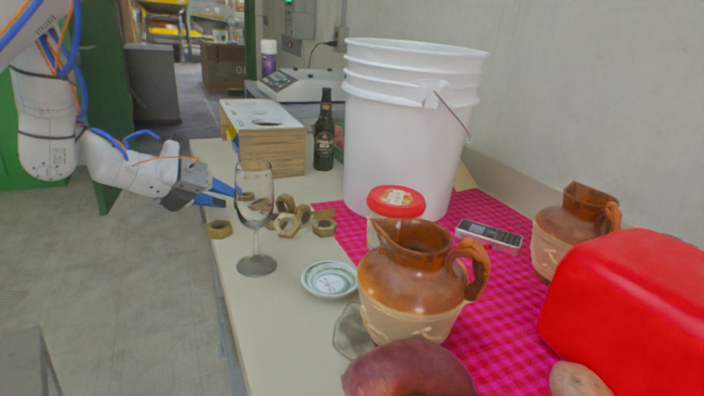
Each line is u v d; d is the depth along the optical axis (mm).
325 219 826
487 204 1013
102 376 1471
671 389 414
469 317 616
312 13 2183
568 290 504
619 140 786
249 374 487
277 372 493
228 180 1011
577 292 492
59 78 514
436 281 475
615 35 771
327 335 557
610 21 776
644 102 737
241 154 980
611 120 795
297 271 686
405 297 459
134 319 1742
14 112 2519
